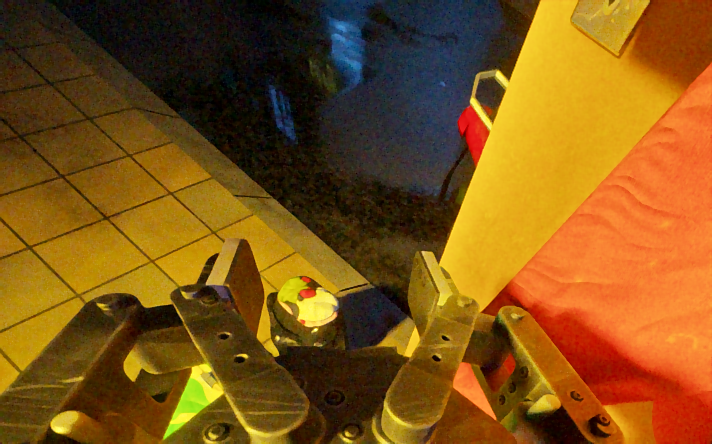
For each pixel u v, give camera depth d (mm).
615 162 154
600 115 146
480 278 260
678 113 71
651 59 126
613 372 133
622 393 139
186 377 80
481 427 55
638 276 100
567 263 107
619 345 123
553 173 175
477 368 96
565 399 62
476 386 186
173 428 686
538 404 63
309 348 64
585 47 135
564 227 103
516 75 156
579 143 158
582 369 139
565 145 163
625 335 118
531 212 197
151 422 66
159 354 71
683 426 150
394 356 65
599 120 148
